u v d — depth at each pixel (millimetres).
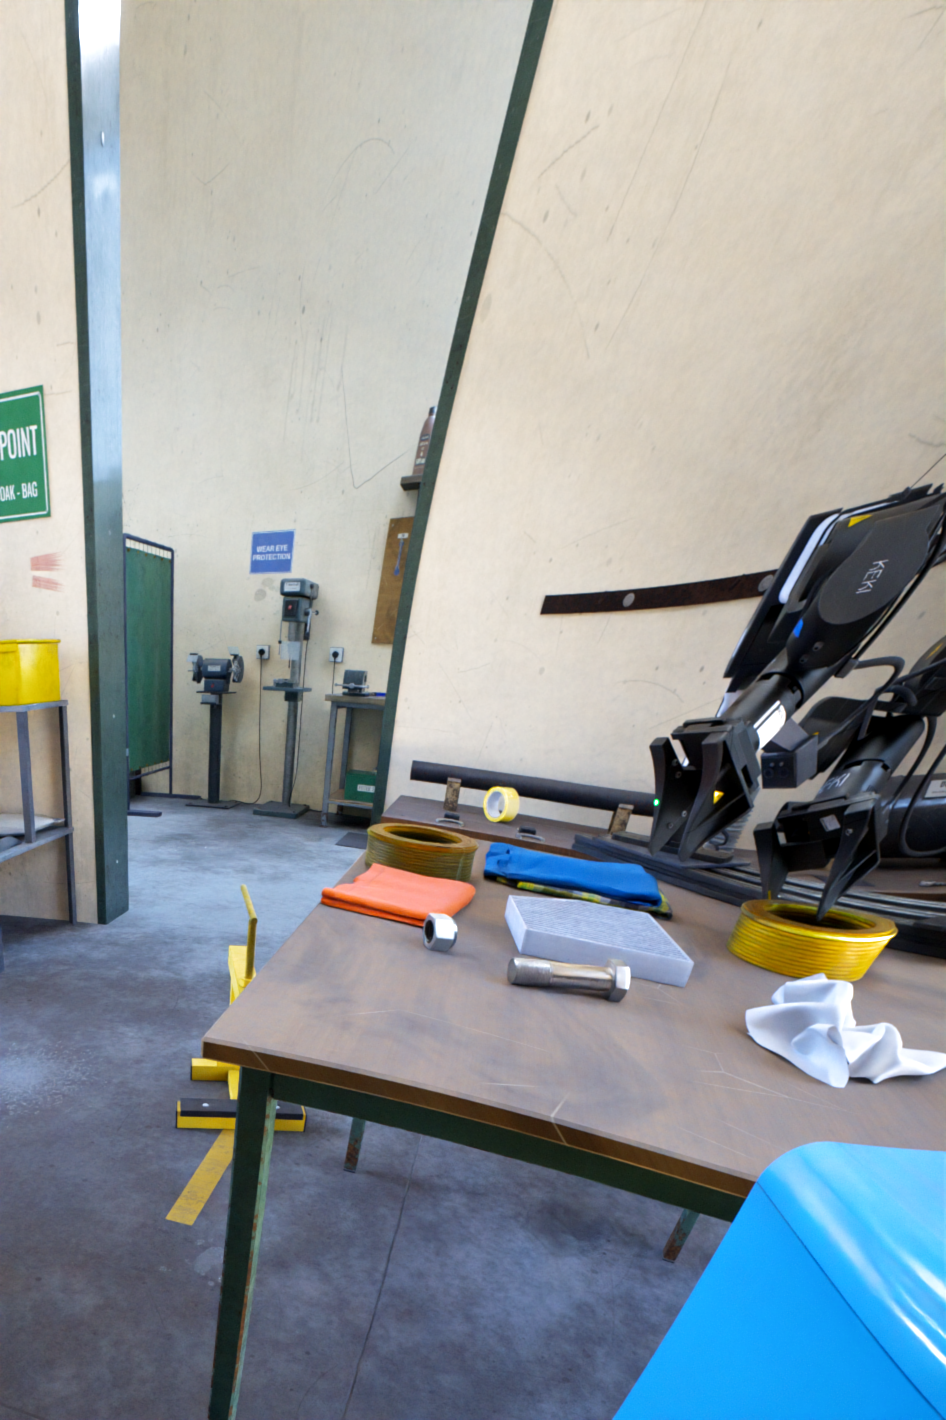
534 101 1499
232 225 3617
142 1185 1783
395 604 4190
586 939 756
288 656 4641
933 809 1650
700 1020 676
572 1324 1444
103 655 2419
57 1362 1409
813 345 1521
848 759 787
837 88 1404
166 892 3511
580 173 1514
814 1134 520
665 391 1597
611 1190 1767
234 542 4308
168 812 5126
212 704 4731
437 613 1949
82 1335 1455
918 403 1520
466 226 3372
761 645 818
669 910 928
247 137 3487
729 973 788
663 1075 582
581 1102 542
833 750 786
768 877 844
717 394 1579
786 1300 283
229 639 4705
